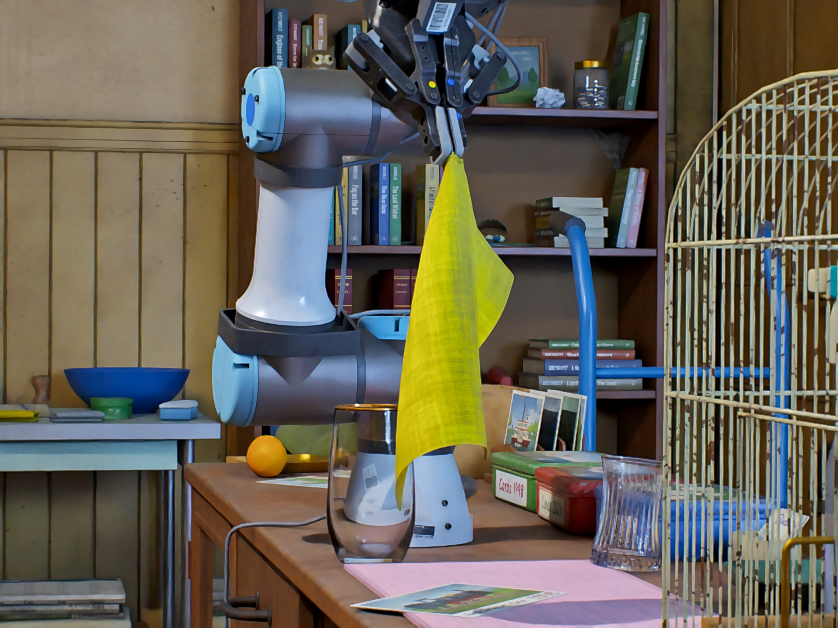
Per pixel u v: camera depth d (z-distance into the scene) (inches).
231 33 190.18
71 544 187.55
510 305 194.39
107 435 165.60
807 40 176.45
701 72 198.22
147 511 188.84
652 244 186.39
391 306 182.78
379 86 60.87
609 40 195.90
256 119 73.03
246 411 75.19
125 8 188.28
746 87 192.05
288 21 185.09
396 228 183.16
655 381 185.38
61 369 187.16
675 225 198.06
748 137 191.42
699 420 198.68
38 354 186.74
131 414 172.75
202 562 109.47
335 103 73.24
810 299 167.86
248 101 73.95
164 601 185.91
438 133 60.22
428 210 183.47
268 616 81.28
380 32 61.10
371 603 61.65
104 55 187.97
